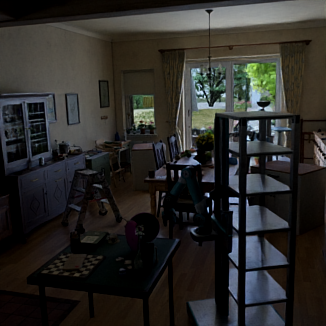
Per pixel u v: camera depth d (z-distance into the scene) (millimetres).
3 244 4797
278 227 2551
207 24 7014
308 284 3588
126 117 8757
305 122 7545
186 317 3134
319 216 5046
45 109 5443
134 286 2232
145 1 2722
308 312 3146
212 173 4936
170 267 2920
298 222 4740
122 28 7141
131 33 7799
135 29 7308
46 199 5231
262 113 2593
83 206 5078
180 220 5081
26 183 4798
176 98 8034
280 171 4839
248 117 2349
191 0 2632
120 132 8699
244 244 2502
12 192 4705
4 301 3470
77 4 2868
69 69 6669
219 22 6843
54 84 6226
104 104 8049
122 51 8315
